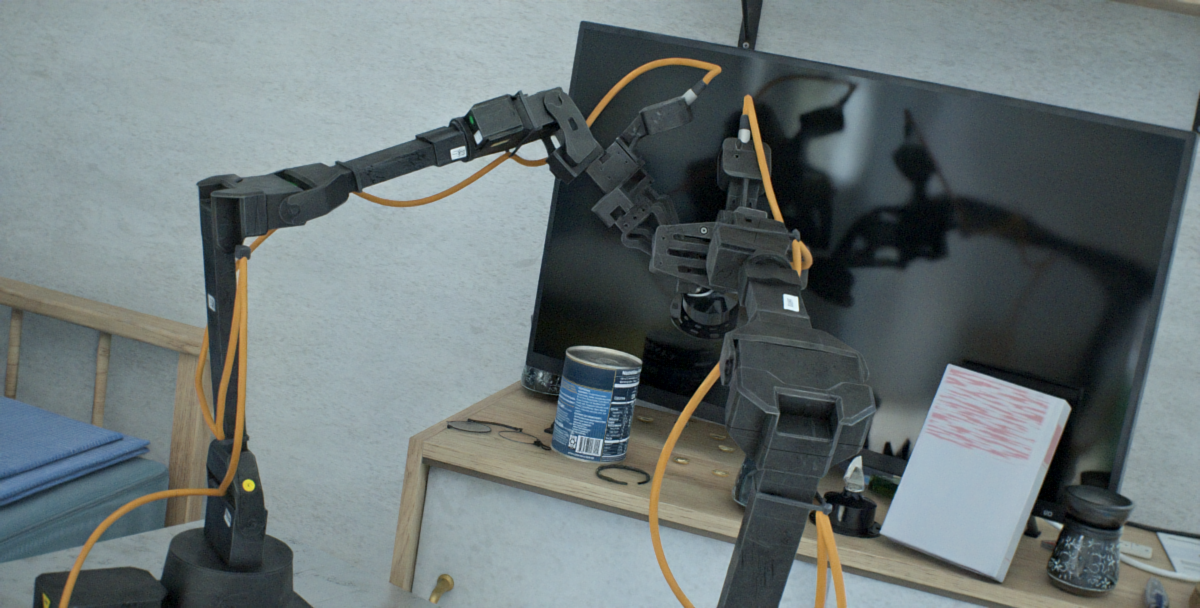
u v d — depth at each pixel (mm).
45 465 1965
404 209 2106
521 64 2030
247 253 1402
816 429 1046
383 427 2154
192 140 2195
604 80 1847
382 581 1721
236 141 2173
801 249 1330
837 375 1077
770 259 1271
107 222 2256
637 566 1684
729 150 1468
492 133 1507
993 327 1636
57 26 2245
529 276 2061
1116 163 1559
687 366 1820
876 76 1681
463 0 2044
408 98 2085
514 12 2025
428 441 1718
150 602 1434
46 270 2300
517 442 1771
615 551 1690
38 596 1425
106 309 2194
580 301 1886
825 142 1715
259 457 2222
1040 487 1622
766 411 1027
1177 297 1810
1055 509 1616
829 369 1082
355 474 2177
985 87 1852
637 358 1781
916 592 1574
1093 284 1580
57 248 2289
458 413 1850
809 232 1733
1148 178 1544
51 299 2198
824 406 1051
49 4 2245
